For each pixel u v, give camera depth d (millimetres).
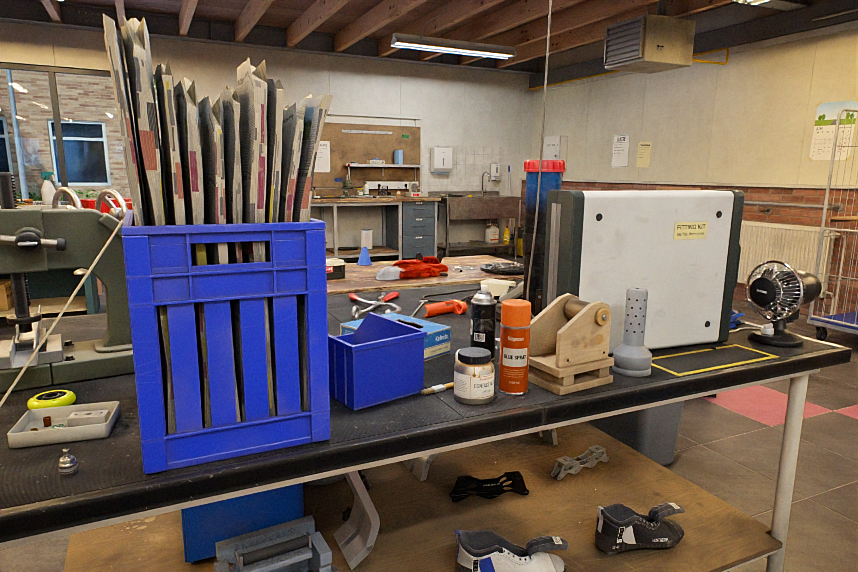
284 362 987
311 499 1960
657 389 1337
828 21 5110
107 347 1379
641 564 1657
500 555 1521
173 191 879
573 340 1274
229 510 1644
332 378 1228
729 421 3063
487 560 1516
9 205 1255
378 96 8028
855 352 4287
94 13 6408
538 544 1566
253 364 965
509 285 2178
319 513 1881
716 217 1573
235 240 917
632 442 2516
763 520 2195
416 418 1142
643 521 1687
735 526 1842
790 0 5088
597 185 7722
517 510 1909
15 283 1284
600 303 1298
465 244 8538
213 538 1641
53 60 6419
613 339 1524
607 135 7701
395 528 1806
